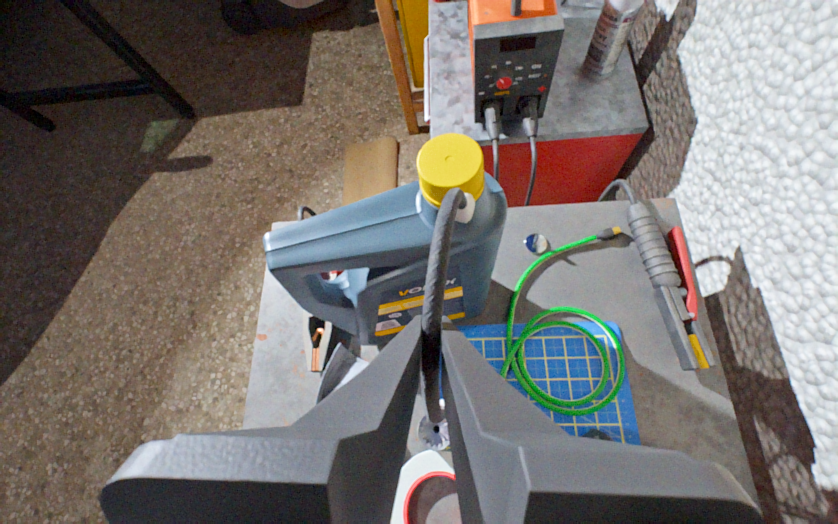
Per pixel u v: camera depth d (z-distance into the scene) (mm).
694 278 481
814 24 414
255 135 1777
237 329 1448
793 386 464
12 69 2175
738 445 414
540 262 506
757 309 516
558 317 484
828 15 398
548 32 567
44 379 1473
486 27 581
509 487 53
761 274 506
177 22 2141
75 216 1739
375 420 71
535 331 469
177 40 2087
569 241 518
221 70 1960
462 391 83
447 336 107
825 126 406
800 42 432
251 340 1426
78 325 1538
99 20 1390
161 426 1354
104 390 1427
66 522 1279
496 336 483
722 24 557
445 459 430
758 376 518
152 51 2080
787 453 478
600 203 532
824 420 425
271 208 1623
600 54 726
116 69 2064
